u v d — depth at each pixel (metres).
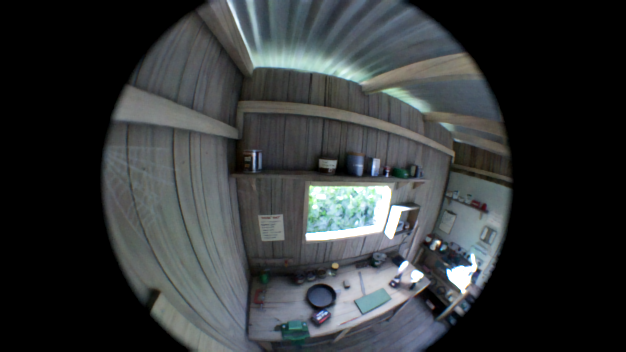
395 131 0.896
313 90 0.755
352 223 1.676
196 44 0.167
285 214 0.912
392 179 0.830
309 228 1.601
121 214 0.076
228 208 0.640
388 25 0.217
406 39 0.256
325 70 0.784
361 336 0.843
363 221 1.737
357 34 0.336
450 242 1.122
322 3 0.186
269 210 0.884
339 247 1.089
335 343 0.800
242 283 0.695
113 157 0.061
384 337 0.749
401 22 0.182
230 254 0.591
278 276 0.993
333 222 1.565
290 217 0.925
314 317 0.603
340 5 0.188
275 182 0.849
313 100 0.772
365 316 0.604
